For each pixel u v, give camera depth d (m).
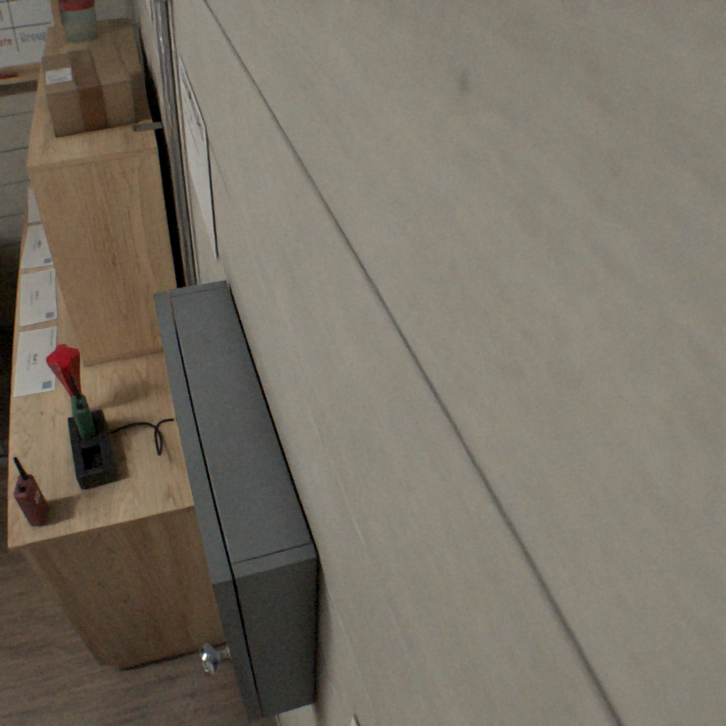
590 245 0.108
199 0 0.507
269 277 0.412
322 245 0.276
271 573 0.434
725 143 0.077
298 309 0.345
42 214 1.276
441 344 0.178
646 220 0.094
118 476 1.362
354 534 0.325
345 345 0.270
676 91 0.083
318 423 0.353
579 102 0.103
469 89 0.136
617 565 0.117
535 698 0.159
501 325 0.144
